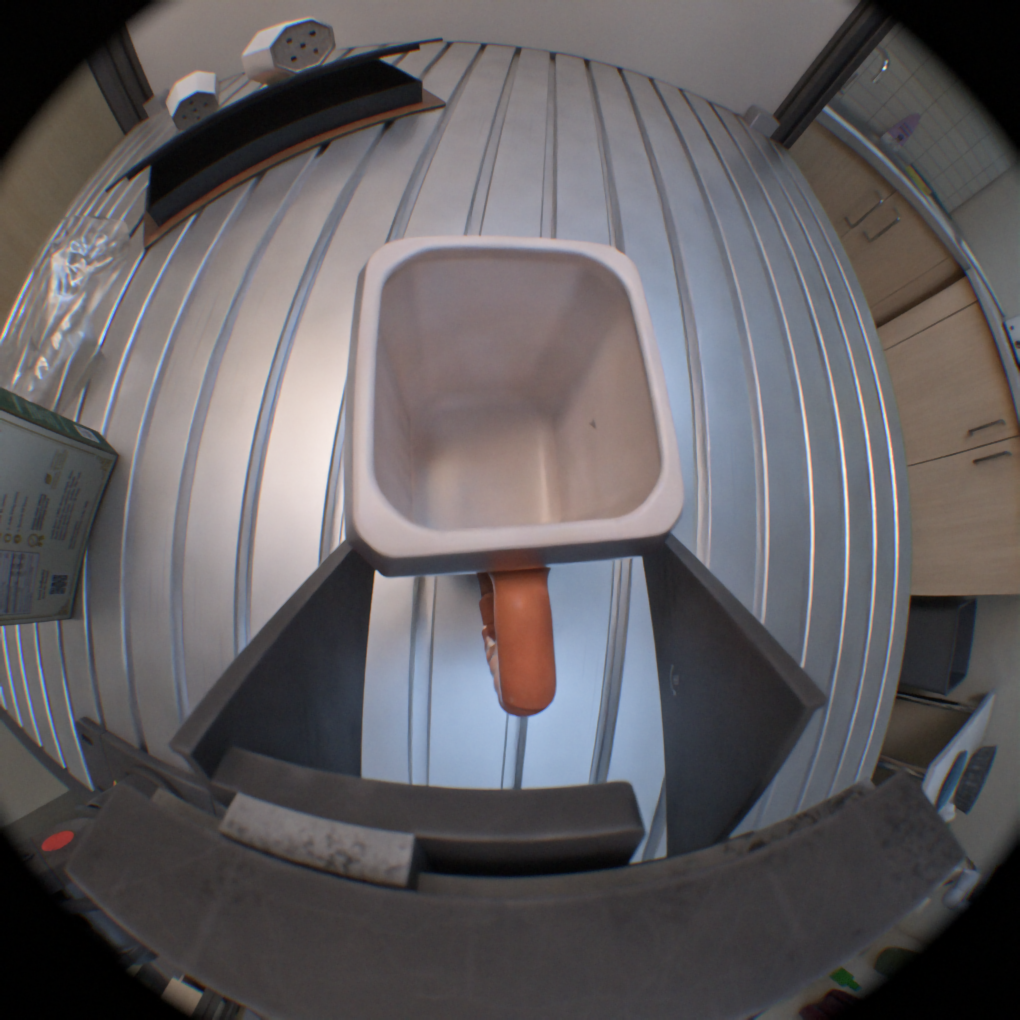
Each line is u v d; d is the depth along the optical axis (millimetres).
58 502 113
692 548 199
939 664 634
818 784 191
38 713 104
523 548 72
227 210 190
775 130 303
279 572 168
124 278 170
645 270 223
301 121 182
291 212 196
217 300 181
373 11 188
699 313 224
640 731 181
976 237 436
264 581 166
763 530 211
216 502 167
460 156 221
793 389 237
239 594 166
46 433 92
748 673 50
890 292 687
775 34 142
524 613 85
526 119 240
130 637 150
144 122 192
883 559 226
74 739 113
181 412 169
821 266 268
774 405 223
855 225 504
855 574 217
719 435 212
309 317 188
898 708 925
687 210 243
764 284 242
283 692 52
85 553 145
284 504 173
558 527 72
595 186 232
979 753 348
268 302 185
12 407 66
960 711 549
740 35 172
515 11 213
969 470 533
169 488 163
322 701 65
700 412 217
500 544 70
